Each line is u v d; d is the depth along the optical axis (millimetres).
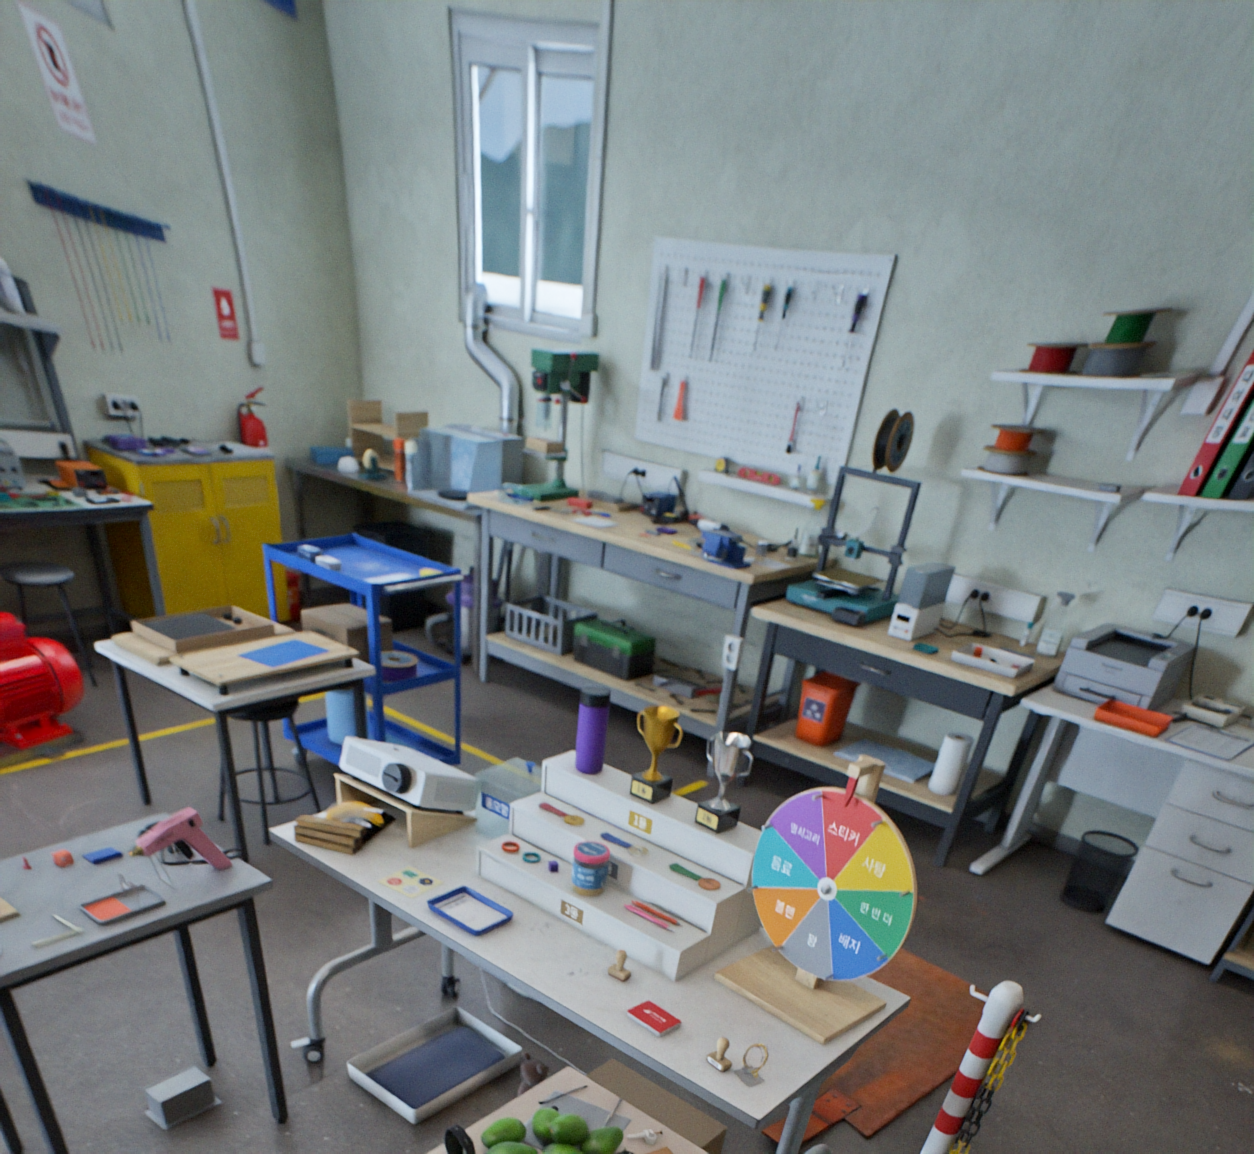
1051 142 3623
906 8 3781
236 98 5063
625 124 4438
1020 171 3681
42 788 4114
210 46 4962
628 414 4935
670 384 4706
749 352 4410
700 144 4271
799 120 4032
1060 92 3593
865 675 4121
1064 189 3627
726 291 4370
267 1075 2612
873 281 4009
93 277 4867
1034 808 4372
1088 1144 2951
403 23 4974
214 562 5367
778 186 4133
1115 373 3515
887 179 3906
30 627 5284
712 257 4358
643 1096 2598
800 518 4610
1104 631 3843
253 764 4471
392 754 2446
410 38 4971
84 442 5056
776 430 4480
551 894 2248
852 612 4117
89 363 4962
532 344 5112
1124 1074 3237
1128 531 3817
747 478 4626
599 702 2222
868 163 3929
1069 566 3989
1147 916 3841
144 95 4839
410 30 4960
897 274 3970
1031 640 4202
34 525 4542
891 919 1863
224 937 3393
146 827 2333
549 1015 3220
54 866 2201
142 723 4711
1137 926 3882
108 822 3940
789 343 4289
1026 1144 2927
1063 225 3647
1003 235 3745
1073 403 3771
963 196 3784
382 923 2837
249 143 5137
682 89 4261
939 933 3844
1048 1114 3044
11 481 4673
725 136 4204
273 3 5079
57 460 5027
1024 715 4357
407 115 5102
